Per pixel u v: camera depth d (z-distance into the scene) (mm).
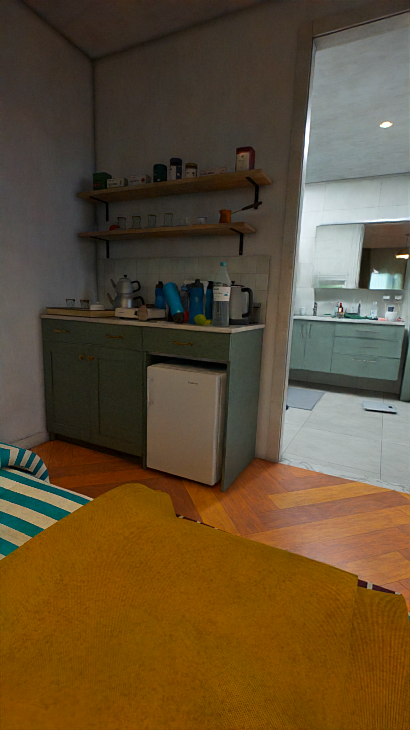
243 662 388
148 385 1946
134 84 2339
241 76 2029
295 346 4212
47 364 2355
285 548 1493
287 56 1907
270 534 1580
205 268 2299
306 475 2133
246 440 2154
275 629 425
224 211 2057
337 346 3999
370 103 2553
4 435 2194
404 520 1721
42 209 2242
